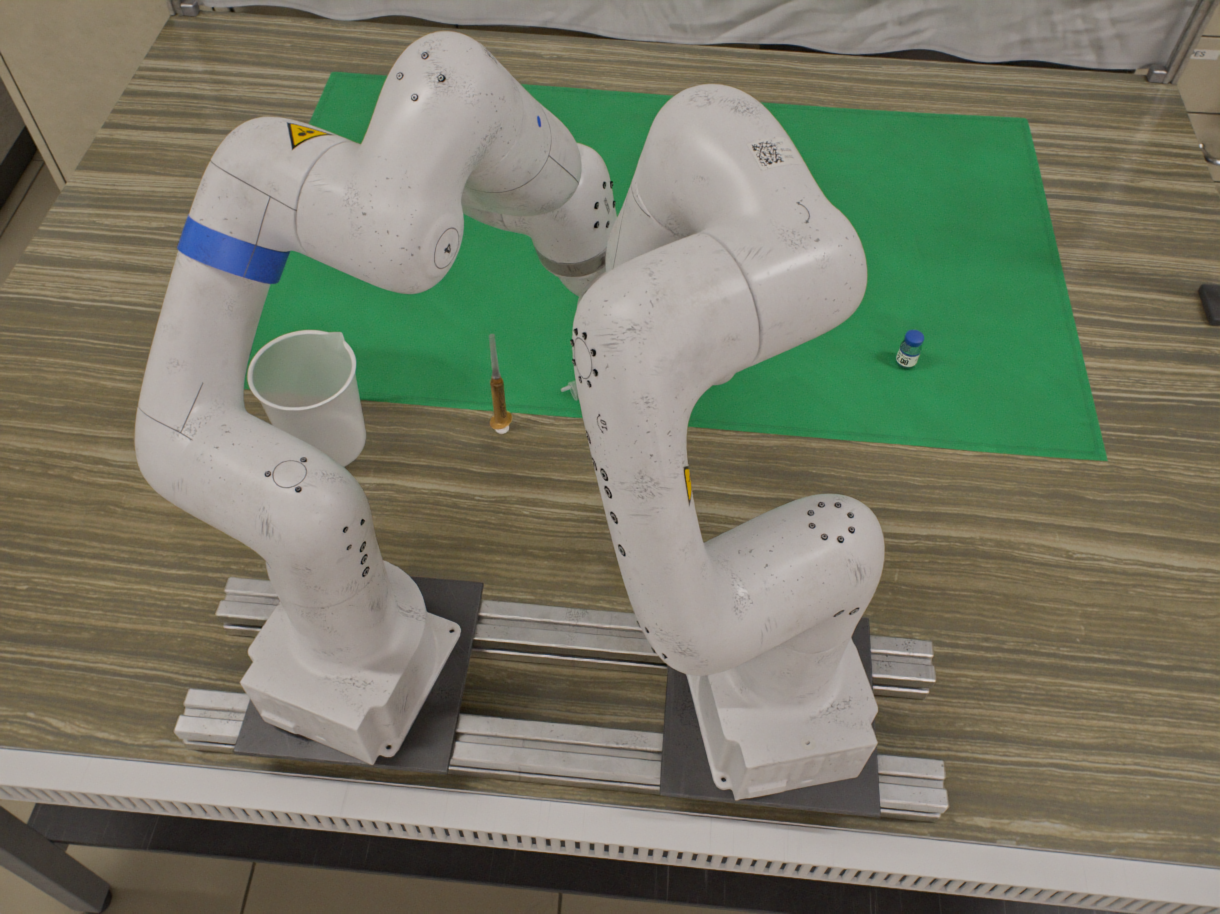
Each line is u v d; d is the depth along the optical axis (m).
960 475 1.097
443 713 0.883
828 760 0.804
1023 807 0.891
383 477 1.082
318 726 0.827
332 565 0.706
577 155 0.780
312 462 0.692
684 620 0.615
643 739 0.879
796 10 1.519
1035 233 1.322
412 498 1.068
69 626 0.976
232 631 0.966
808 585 0.651
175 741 0.913
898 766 0.869
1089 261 1.294
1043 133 1.445
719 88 0.598
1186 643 0.986
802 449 1.114
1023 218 1.338
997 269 1.282
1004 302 1.248
